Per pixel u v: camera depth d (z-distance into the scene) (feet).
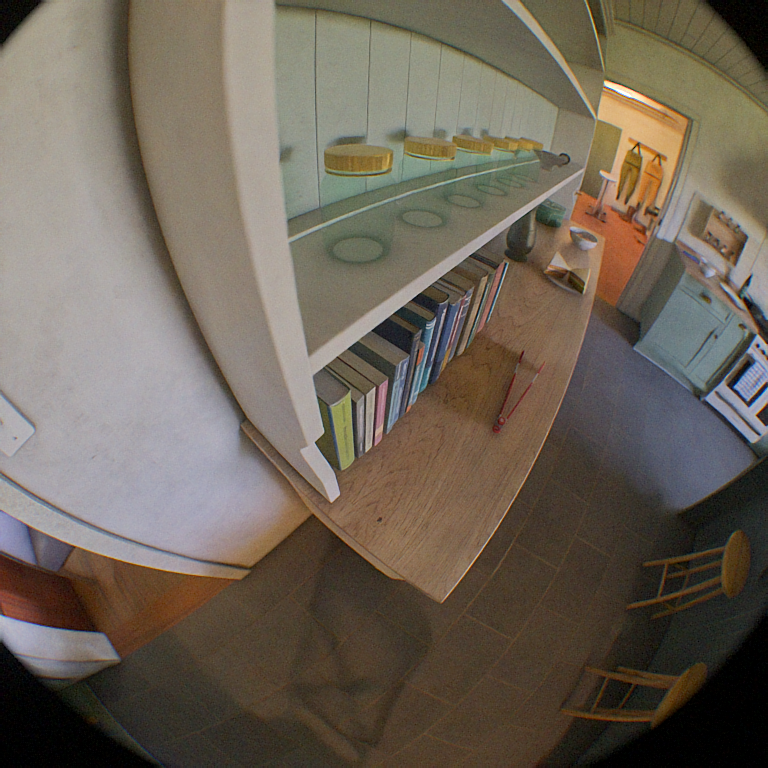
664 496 3.547
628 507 3.596
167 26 0.212
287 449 1.273
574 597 2.707
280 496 2.759
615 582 2.682
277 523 3.083
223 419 1.613
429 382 1.984
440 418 1.822
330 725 1.476
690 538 2.694
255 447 2.009
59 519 0.734
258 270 0.442
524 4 1.262
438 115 1.549
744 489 1.768
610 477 4.078
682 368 5.226
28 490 0.594
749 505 1.545
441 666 2.251
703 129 2.688
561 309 2.646
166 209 0.663
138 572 2.702
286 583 3.112
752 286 3.407
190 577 2.905
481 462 1.613
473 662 2.243
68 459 0.807
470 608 2.878
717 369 4.296
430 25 0.833
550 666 1.920
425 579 1.160
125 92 0.456
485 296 1.904
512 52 1.024
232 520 2.238
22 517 0.513
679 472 3.816
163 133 0.426
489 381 2.026
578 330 2.443
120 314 0.865
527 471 1.556
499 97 1.938
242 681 1.858
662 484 3.739
